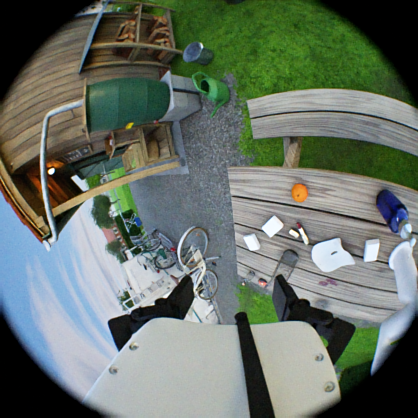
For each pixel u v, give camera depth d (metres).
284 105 0.494
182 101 1.167
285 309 0.072
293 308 0.061
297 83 0.597
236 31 0.532
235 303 2.788
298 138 0.584
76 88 0.602
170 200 2.937
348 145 0.548
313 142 0.760
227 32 0.583
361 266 0.248
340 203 0.292
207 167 1.723
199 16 0.496
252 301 2.215
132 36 0.509
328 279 0.376
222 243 2.148
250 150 1.206
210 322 4.475
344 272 0.313
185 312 0.097
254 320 2.512
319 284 0.415
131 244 8.262
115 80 0.632
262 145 1.097
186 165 2.020
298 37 0.280
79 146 1.172
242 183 0.559
